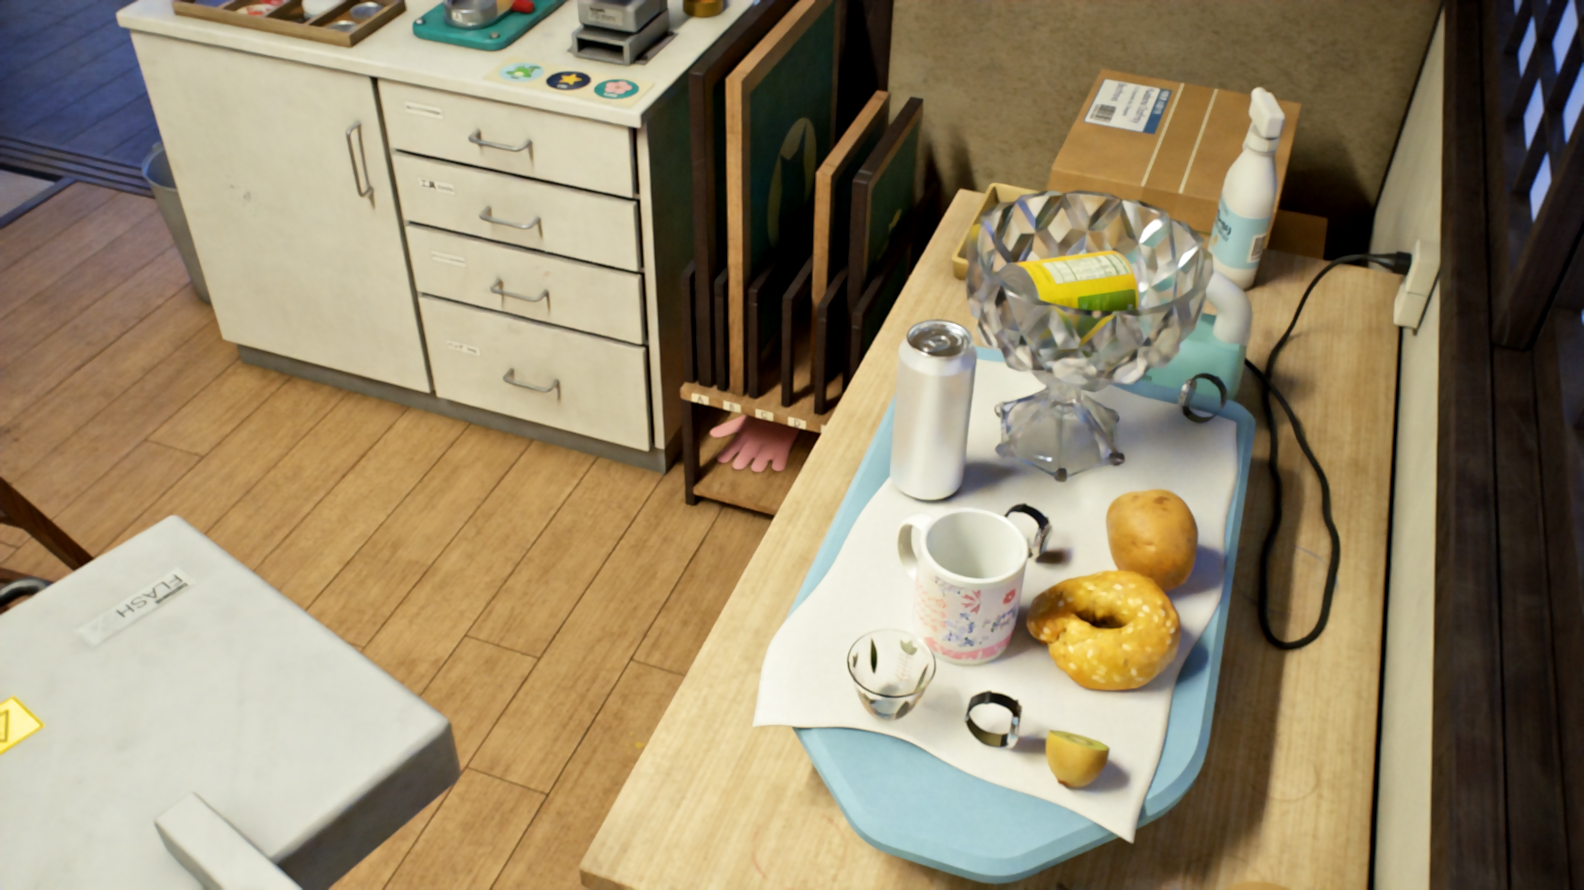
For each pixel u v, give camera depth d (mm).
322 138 2289
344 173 2319
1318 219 2177
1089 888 1029
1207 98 2049
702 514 2449
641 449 2510
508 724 2084
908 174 2278
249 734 889
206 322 2872
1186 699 1057
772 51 2022
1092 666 1046
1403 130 2131
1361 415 1472
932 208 2434
